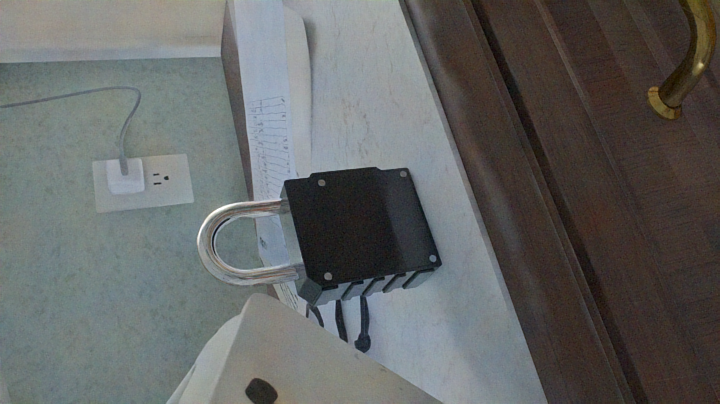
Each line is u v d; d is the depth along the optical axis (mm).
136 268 651
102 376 594
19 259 620
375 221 244
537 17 283
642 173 264
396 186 256
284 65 446
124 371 602
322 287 224
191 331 639
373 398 98
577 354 188
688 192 261
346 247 234
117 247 655
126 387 596
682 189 261
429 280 257
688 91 267
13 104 639
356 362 109
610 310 220
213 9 821
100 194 670
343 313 382
